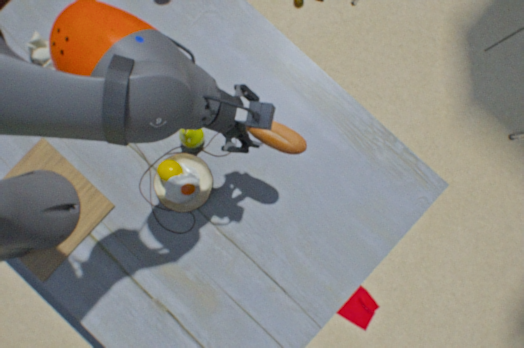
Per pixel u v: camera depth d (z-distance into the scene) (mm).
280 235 783
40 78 220
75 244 771
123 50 264
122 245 780
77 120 246
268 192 788
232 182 789
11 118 228
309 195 789
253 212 786
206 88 369
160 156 792
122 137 274
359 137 797
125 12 289
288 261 780
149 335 769
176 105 295
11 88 214
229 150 483
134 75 254
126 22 277
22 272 778
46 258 769
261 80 803
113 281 775
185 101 304
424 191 791
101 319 771
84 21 262
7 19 808
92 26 262
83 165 790
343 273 779
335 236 784
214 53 806
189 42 807
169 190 725
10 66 210
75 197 764
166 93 278
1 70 208
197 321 771
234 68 804
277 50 807
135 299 773
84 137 269
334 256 781
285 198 788
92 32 261
